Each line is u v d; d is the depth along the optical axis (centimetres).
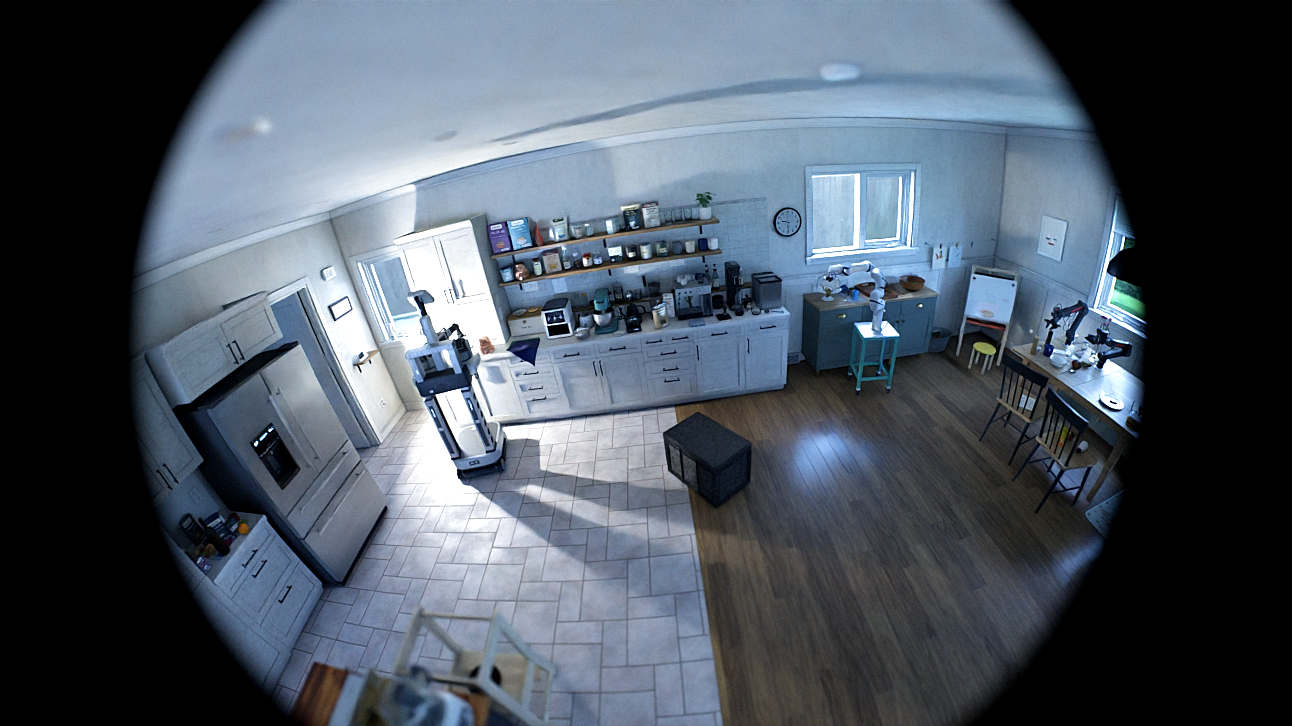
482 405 403.8
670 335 369.8
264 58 32.2
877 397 363.3
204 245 184.7
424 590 240.1
